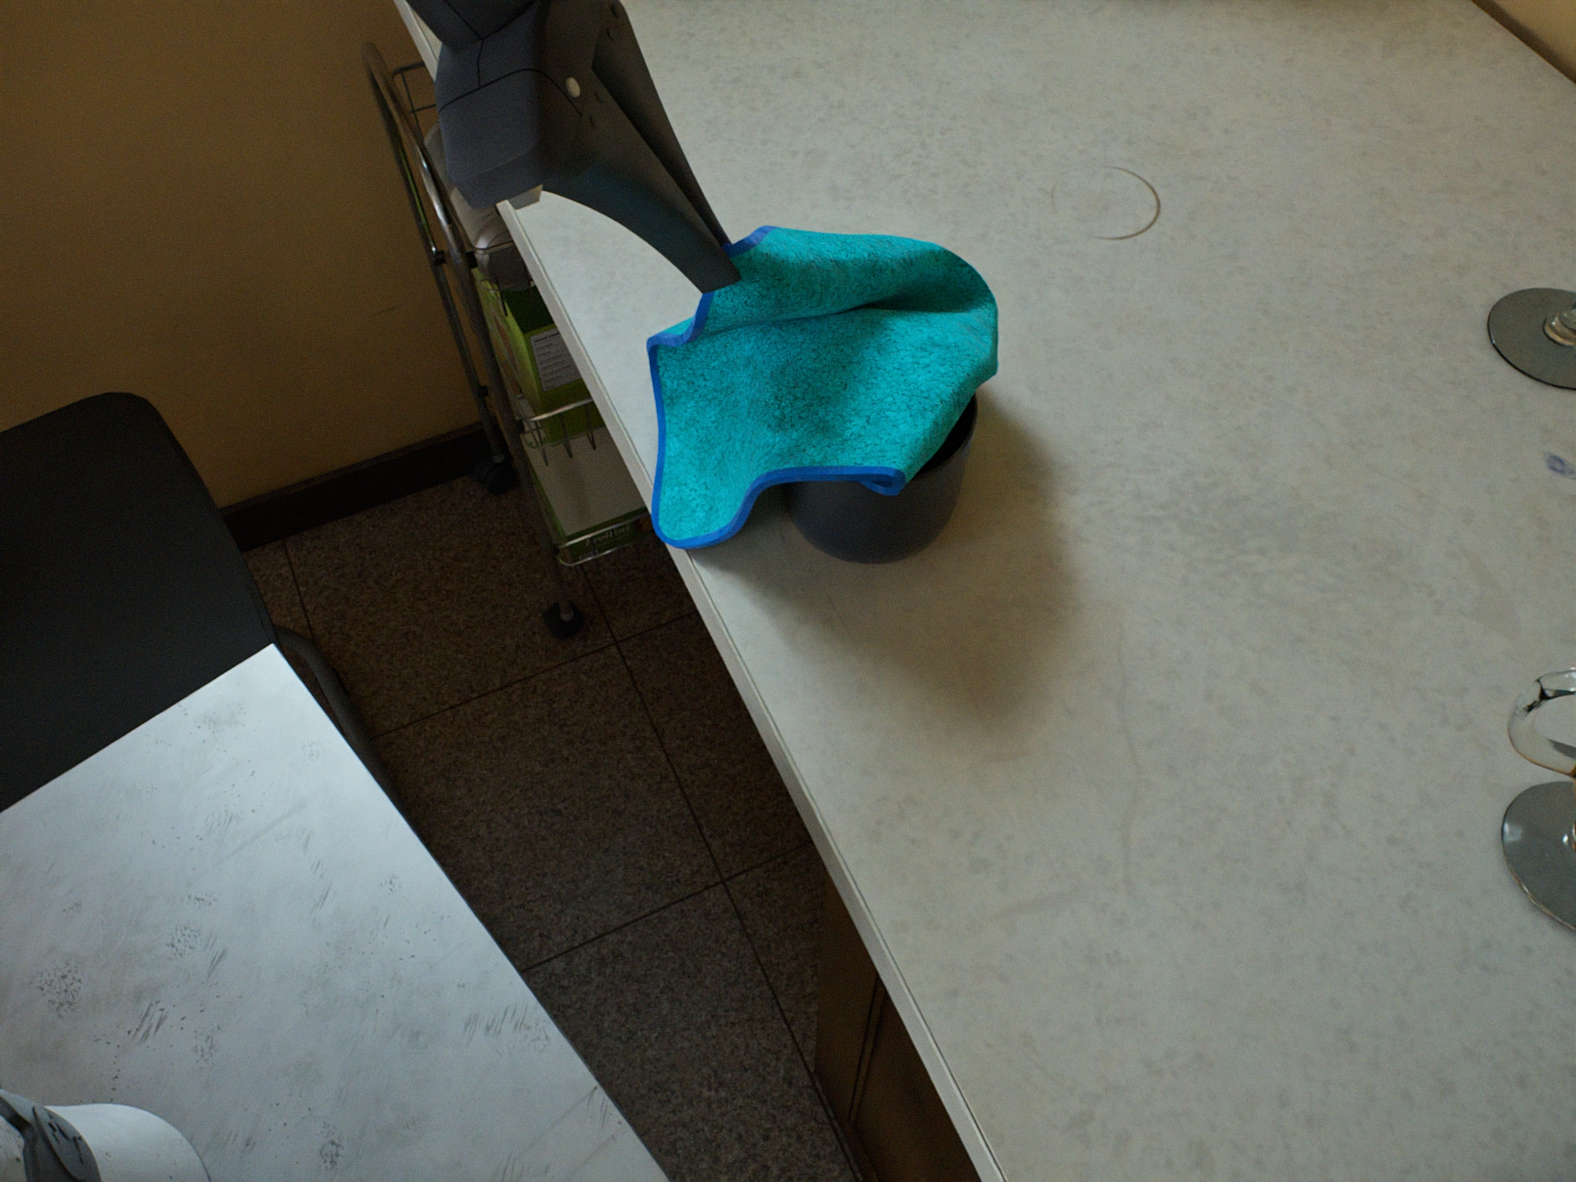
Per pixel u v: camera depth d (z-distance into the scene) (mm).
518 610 1471
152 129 1082
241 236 1196
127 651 918
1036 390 661
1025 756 551
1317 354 674
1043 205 735
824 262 545
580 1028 1222
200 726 745
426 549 1515
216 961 673
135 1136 597
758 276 510
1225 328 684
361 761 734
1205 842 530
